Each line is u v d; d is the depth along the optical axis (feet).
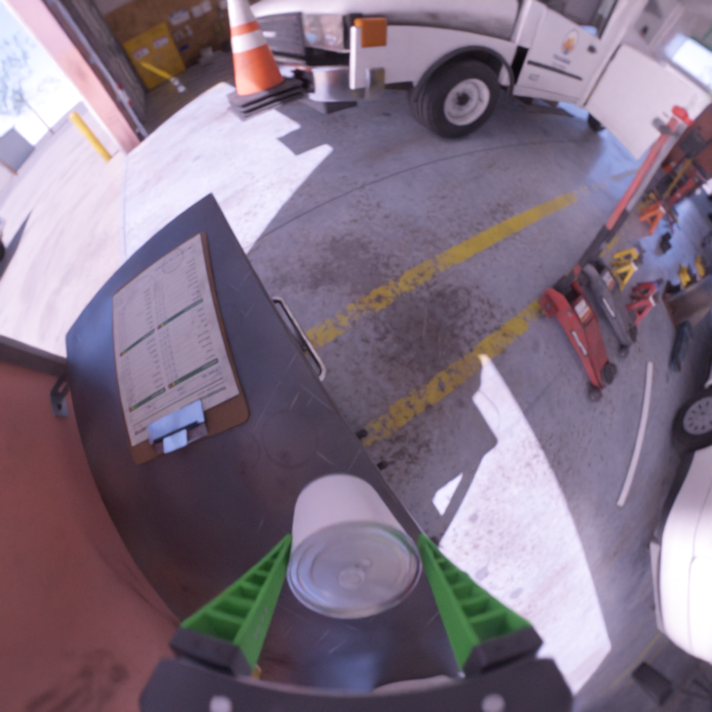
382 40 1.929
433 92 3.394
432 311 4.196
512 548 3.402
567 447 3.701
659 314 4.151
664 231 4.888
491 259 4.376
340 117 5.389
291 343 1.140
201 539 0.973
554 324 4.125
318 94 3.122
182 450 1.058
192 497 1.015
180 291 1.193
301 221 4.593
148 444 1.051
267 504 1.013
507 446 3.766
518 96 4.136
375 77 2.714
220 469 1.042
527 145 5.249
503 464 3.714
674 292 3.870
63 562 0.571
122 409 1.086
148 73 7.277
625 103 2.460
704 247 5.021
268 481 1.033
